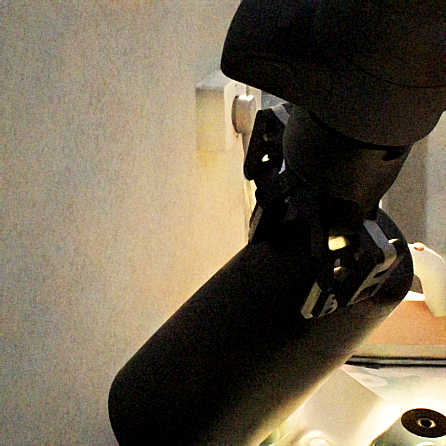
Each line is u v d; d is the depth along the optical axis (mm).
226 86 1279
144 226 1178
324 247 670
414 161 2634
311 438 1011
